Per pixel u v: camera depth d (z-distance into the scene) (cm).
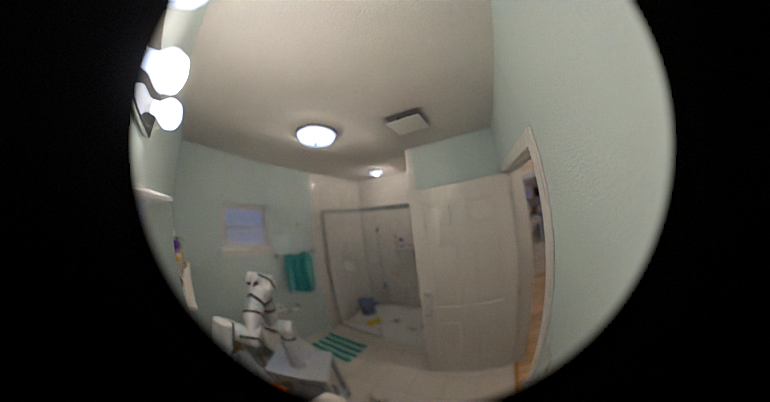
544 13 20.2
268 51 47.7
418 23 50.9
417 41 58.7
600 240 15.0
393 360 94.4
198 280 48.6
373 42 56.8
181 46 17.4
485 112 119.9
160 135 22.1
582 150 22.5
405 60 67.7
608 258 11.4
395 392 46.2
